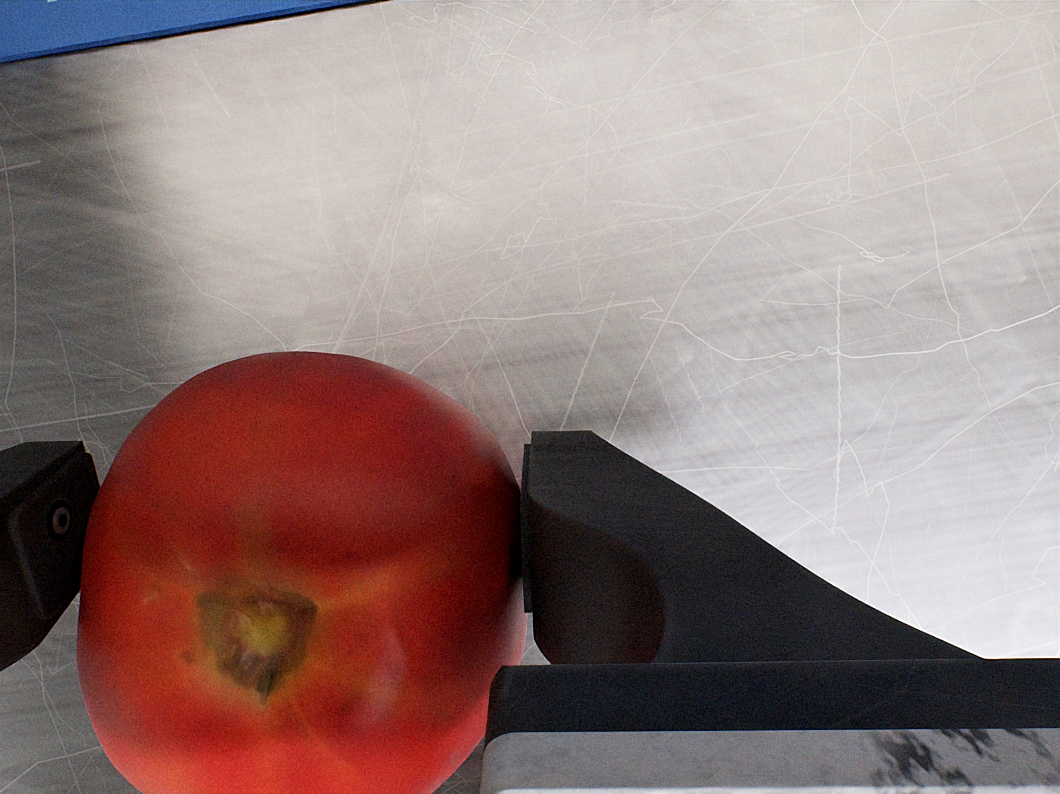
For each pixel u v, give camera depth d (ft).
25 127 0.491
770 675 0.174
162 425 0.341
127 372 0.500
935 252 0.486
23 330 0.500
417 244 0.491
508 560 0.360
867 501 0.498
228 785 0.328
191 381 0.367
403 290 0.494
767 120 0.482
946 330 0.489
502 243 0.490
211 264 0.495
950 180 0.483
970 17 0.476
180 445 0.330
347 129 0.487
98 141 0.490
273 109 0.487
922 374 0.491
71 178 0.492
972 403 0.492
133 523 0.332
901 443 0.495
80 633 0.353
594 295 0.492
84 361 0.500
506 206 0.489
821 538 0.500
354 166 0.489
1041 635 0.502
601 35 0.481
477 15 0.481
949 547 0.499
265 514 0.316
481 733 0.372
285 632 0.336
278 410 0.331
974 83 0.479
